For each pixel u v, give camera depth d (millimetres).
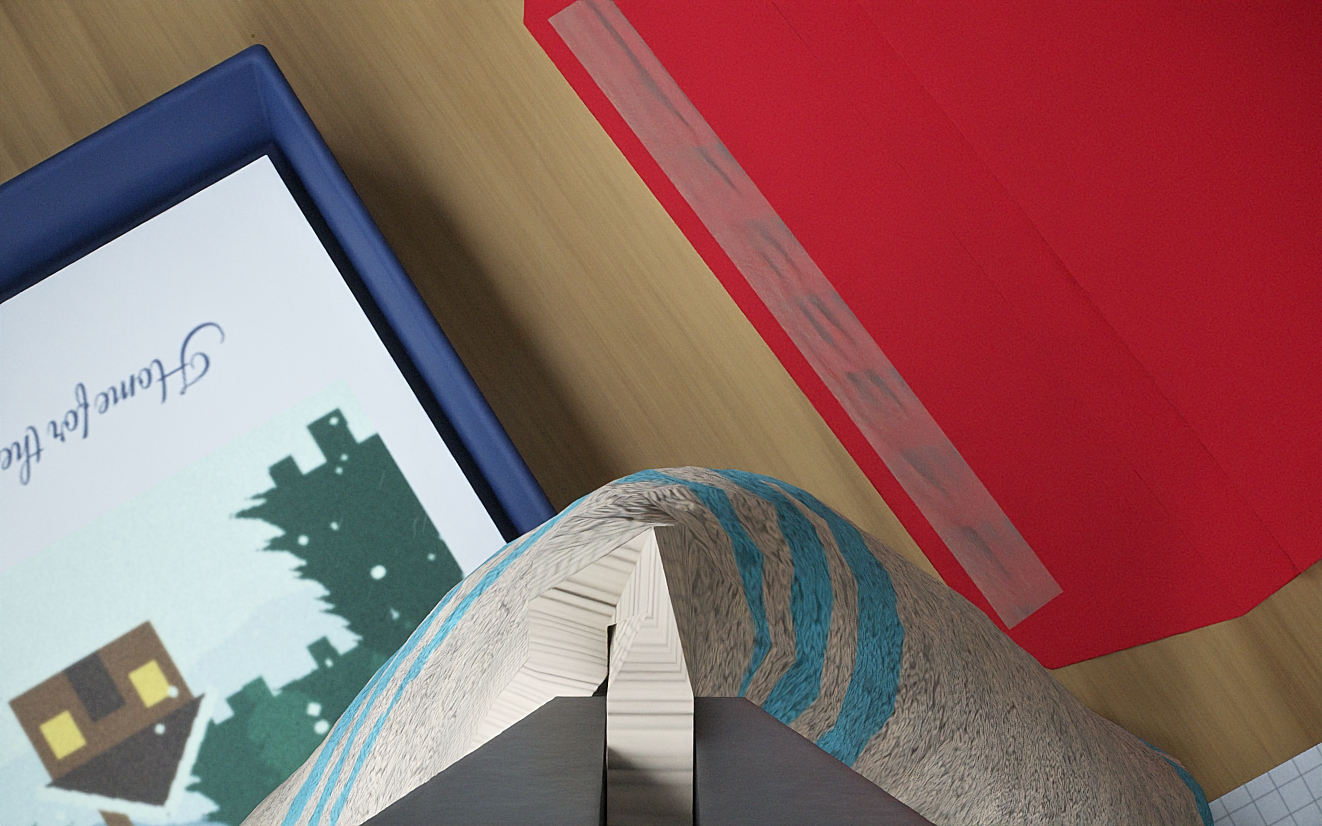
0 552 473
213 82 464
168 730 468
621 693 127
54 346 481
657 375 497
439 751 160
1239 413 495
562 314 499
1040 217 501
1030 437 496
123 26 508
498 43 509
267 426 479
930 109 509
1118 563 492
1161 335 497
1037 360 499
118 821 465
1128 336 497
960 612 249
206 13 509
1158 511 494
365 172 503
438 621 197
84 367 481
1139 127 506
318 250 486
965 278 502
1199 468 496
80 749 467
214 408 480
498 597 170
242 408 480
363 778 194
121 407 479
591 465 493
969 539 492
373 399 481
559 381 496
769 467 494
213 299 484
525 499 453
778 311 500
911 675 209
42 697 469
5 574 473
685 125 507
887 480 494
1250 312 499
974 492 494
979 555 492
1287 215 503
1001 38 508
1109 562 492
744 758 125
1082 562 492
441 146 505
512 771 123
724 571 149
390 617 473
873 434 496
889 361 498
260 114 487
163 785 466
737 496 173
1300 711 488
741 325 500
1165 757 439
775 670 168
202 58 507
